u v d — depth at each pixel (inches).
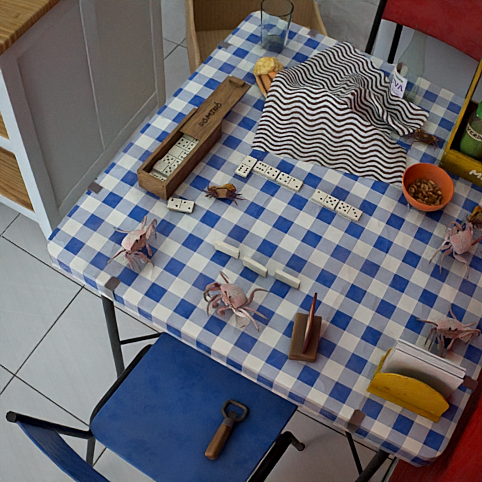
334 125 54.90
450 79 74.68
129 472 68.34
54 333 76.37
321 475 68.96
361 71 59.35
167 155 52.40
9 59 53.74
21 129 60.41
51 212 72.85
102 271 47.89
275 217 50.82
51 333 76.34
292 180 52.27
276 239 49.82
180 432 53.39
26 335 76.03
